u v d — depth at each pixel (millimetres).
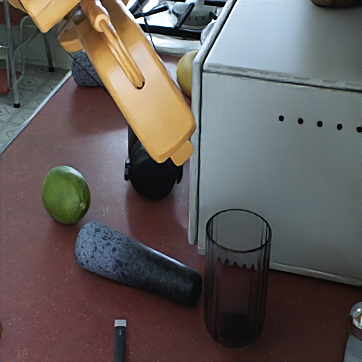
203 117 776
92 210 924
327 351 732
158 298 790
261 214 803
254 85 746
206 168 799
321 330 756
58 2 418
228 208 811
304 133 752
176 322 761
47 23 422
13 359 717
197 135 787
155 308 777
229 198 806
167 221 907
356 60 763
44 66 3744
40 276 818
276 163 774
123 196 951
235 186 798
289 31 827
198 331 751
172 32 1363
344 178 760
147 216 915
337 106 732
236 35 816
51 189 871
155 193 926
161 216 916
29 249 857
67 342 735
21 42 3410
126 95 442
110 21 456
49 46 3639
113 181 980
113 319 763
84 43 462
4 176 985
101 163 1018
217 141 782
